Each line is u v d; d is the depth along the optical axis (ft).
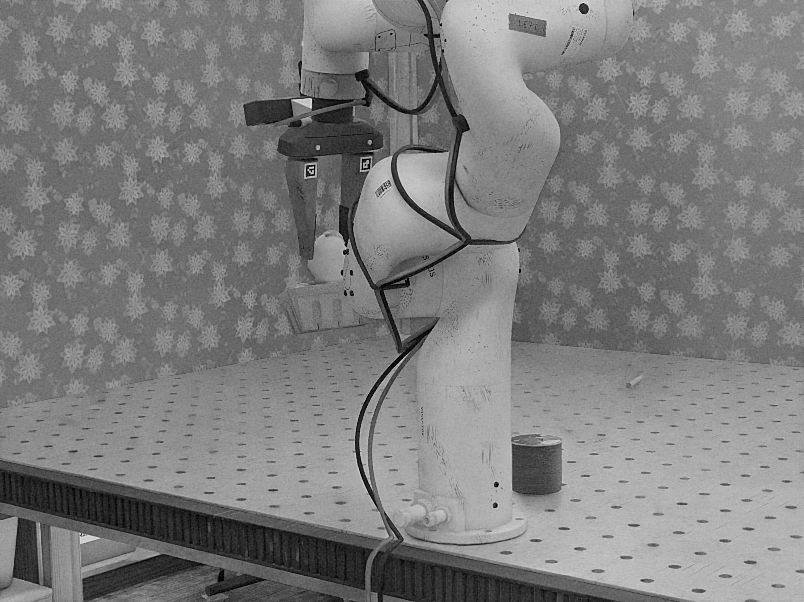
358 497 5.336
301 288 5.524
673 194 8.346
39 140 7.297
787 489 5.319
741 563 4.436
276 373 8.109
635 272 8.555
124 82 7.702
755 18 7.921
